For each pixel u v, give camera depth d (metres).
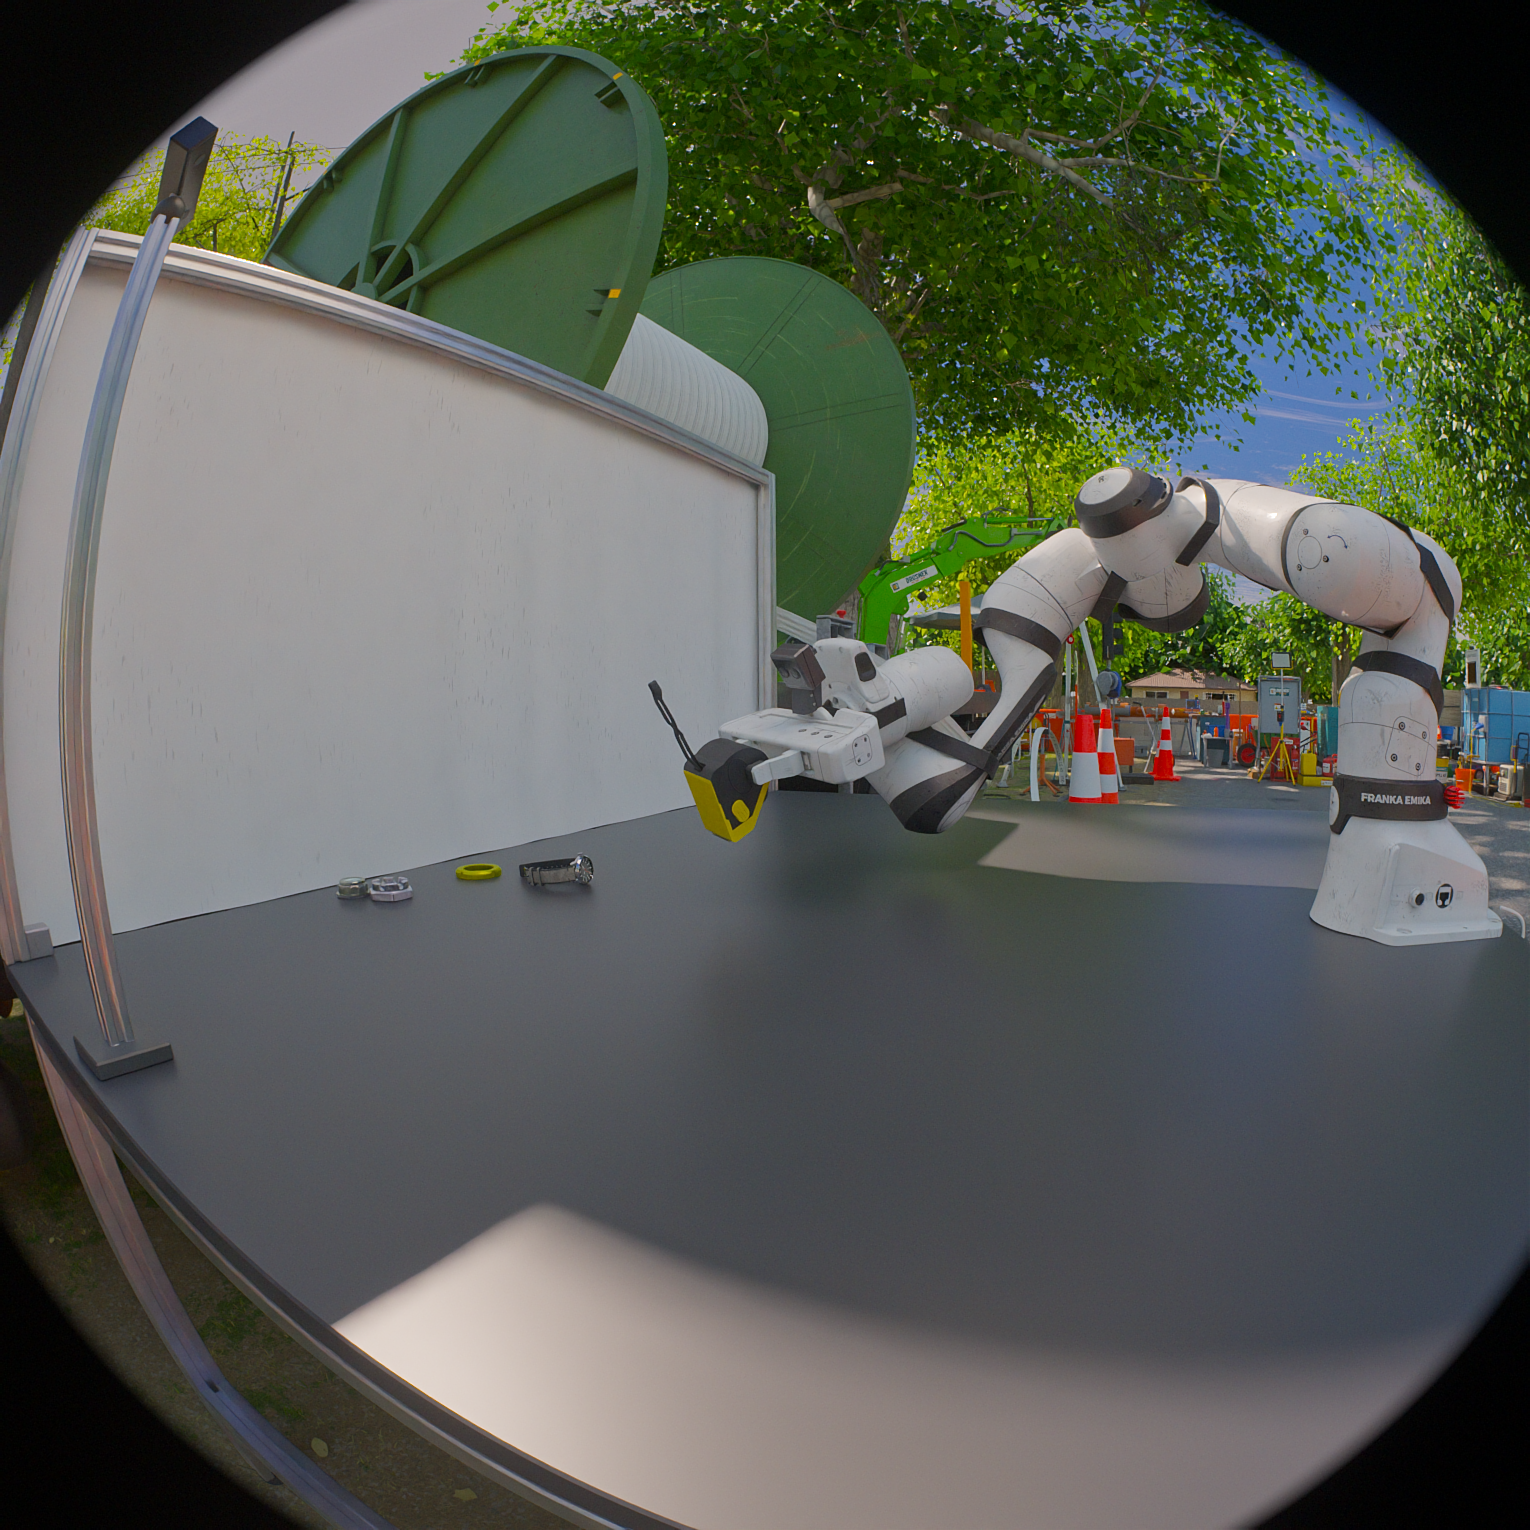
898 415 3.469
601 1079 0.418
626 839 1.200
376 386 0.840
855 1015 0.515
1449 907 0.542
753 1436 0.169
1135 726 14.073
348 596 0.855
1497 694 6.848
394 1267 0.233
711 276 3.786
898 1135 0.357
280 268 2.290
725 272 3.750
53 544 0.492
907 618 8.113
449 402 0.957
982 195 6.956
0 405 4.296
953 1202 0.296
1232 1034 0.431
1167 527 0.813
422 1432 0.197
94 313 0.456
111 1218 0.467
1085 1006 0.506
